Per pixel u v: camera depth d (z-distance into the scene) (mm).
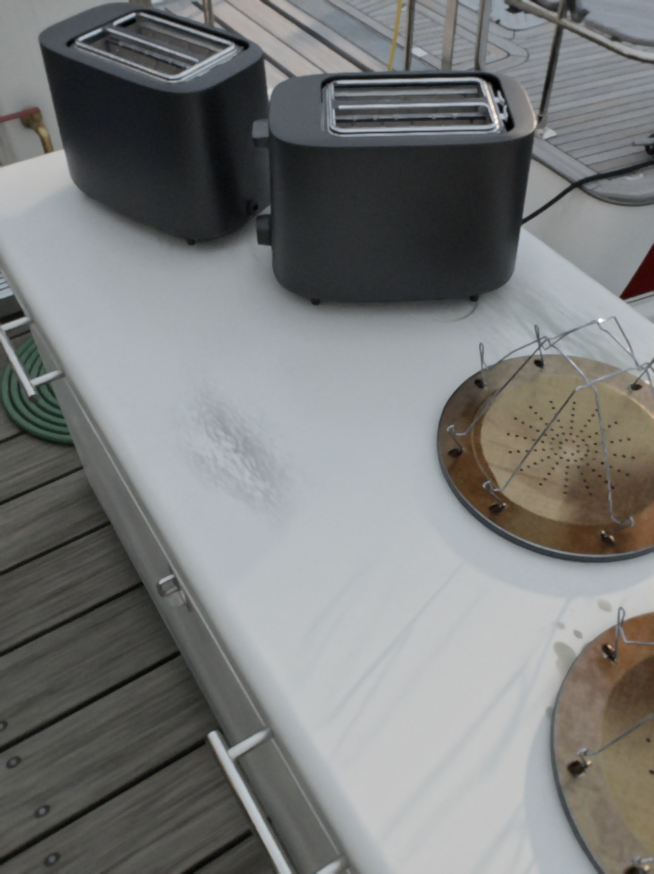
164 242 919
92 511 1411
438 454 698
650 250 2163
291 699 561
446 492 677
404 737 542
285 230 771
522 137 704
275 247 802
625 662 565
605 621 597
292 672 574
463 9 2823
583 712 541
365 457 704
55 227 941
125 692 1192
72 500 1428
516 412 726
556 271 873
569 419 722
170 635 1251
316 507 669
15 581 1320
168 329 819
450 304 839
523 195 757
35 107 1455
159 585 776
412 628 595
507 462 688
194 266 888
